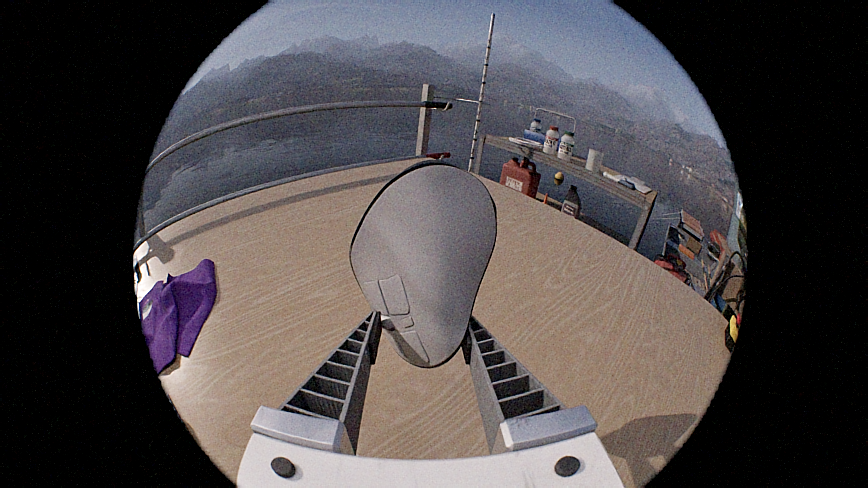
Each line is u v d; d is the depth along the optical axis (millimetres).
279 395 230
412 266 123
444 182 119
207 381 206
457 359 311
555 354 326
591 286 460
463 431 234
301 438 56
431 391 271
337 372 99
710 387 224
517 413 86
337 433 61
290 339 296
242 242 447
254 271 386
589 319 386
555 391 278
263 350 272
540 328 364
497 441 69
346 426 71
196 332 254
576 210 1392
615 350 332
